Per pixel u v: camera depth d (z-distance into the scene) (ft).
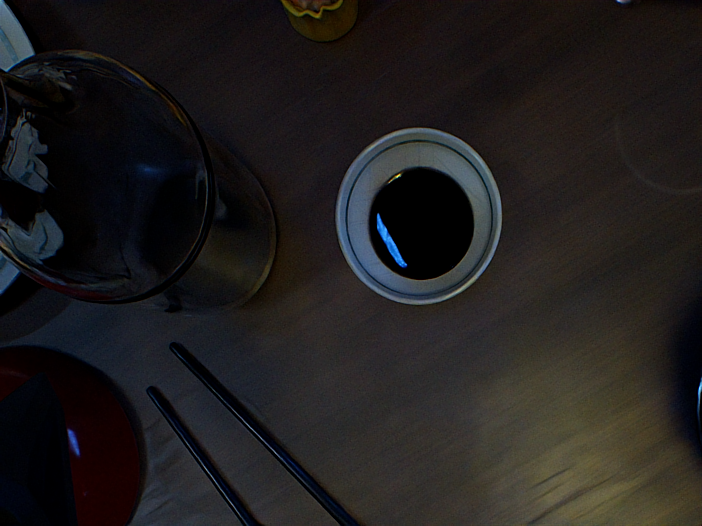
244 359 1.303
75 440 1.225
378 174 1.209
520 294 1.264
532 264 1.255
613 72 1.201
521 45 1.201
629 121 1.212
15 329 1.312
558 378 1.284
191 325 1.297
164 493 1.348
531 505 1.322
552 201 1.237
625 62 1.198
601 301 1.260
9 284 1.232
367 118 1.229
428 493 1.327
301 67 1.221
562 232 1.245
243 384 1.310
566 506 1.320
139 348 1.307
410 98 1.221
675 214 1.232
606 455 1.302
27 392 0.544
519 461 1.310
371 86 1.221
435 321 1.278
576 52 1.199
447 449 1.313
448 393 1.297
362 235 1.228
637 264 1.248
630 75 1.201
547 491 1.317
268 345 1.297
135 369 1.314
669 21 1.186
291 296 1.281
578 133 1.219
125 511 1.332
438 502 1.329
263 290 1.282
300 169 1.247
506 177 1.235
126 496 1.318
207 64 1.226
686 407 1.283
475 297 1.268
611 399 1.286
